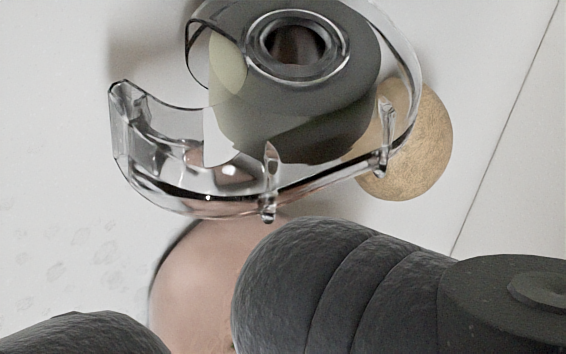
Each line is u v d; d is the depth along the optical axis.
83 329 0.107
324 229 0.101
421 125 0.394
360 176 0.405
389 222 0.499
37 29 0.291
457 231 0.555
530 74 0.493
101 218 0.360
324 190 0.443
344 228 0.101
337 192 0.451
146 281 0.400
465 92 0.469
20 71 0.297
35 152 0.320
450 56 0.442
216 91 0.303
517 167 0.512
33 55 0.296
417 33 0.415
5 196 0.323
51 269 0.359
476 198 0.540
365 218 0.481
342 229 0.101
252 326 0.100
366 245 0.098
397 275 0.093
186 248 0.384
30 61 0.297
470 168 0.519
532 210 0.510
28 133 0.313
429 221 0.526
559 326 0.081
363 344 0.091
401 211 0.500
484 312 0.082
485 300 0.085
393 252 0.096
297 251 0.099
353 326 0.092
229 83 0.296
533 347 0.078
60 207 0.343
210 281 0.366
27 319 0.367
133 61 0.323
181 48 0.333
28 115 0.309
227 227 0.382
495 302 0.085
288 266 0.099
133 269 0.390
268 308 0.098
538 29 0.477
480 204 0.538
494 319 0.081
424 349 0.087
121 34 0.313
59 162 0.329
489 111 0.495
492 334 0.080
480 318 0.081
